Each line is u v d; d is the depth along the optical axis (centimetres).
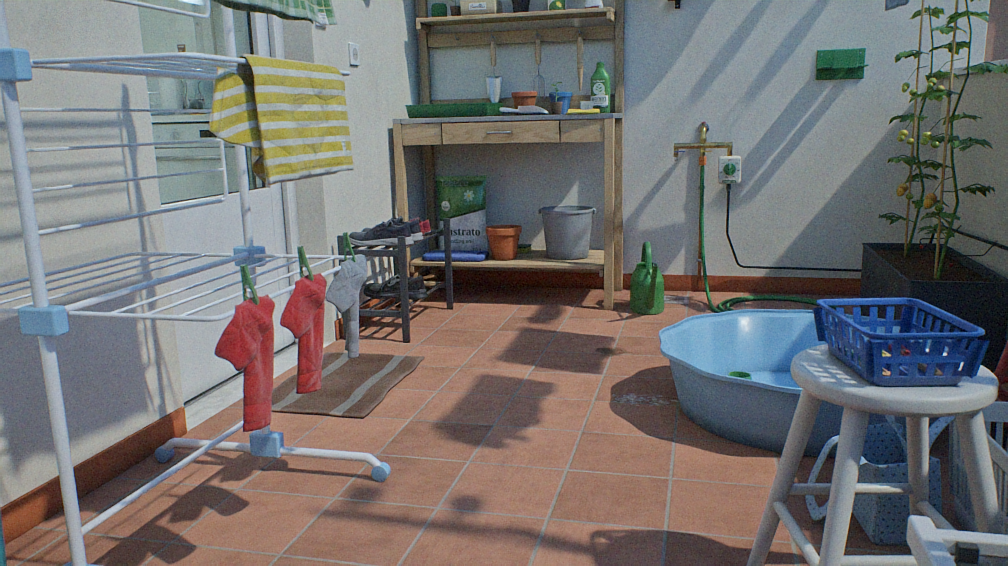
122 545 166.5
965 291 256.9
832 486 120.0
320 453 195.1
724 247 384.2
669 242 390.0
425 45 393.3
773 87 364.3
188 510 180.9
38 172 174.8
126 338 202.8
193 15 170.7
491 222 409.5
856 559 119.7
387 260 369.3
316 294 152.3
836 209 368.6
